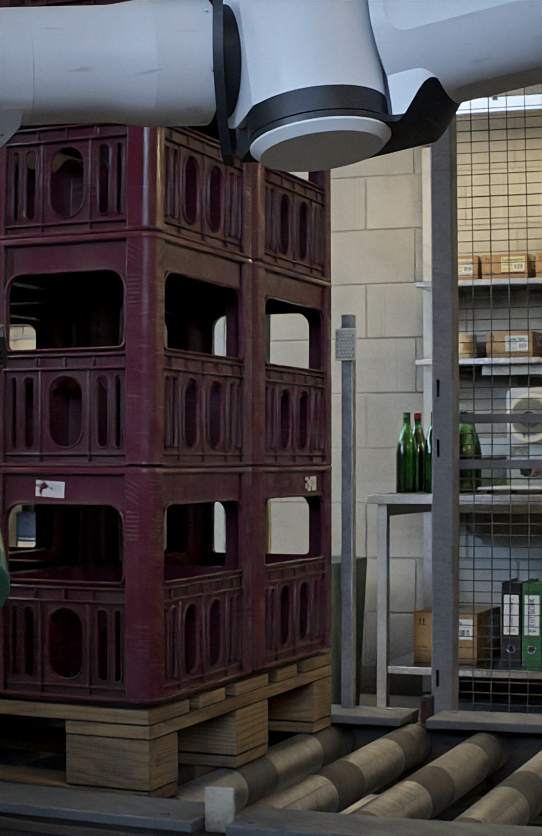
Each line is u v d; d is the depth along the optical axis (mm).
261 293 2778
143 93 863
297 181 2951
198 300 3206
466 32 842
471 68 854
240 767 2699
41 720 3298
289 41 848
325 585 3075
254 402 2758
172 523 3226
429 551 6813
